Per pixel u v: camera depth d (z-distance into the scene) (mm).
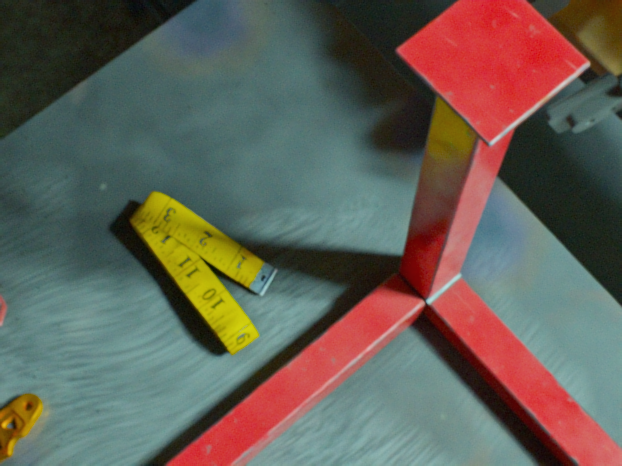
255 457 659
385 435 662
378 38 1475
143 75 739
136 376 675
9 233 705
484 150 465
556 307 685
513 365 648
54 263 698
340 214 706
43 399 671
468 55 418
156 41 747
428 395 669
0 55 1755
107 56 1752
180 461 633
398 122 726
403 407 667
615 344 677
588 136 1426
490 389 669
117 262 698
